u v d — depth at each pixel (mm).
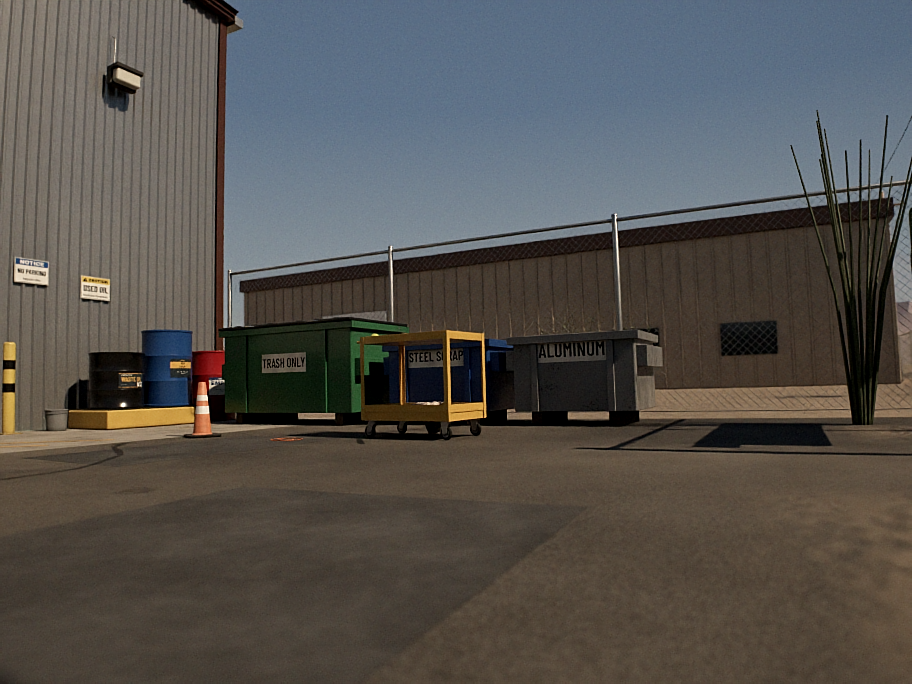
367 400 6680
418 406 4648
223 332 7289
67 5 7263
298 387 6784
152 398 7322
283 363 6897
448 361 4535
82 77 7415
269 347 7003
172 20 8579
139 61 8122
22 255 6718
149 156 8206
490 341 5982
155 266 8221
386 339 4840
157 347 7359
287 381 6859
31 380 6740
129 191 7930
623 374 5409
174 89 8600
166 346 7381
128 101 7962
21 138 6760
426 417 4612
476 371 6048
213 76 9222
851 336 4840
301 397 6759
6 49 6634
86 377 7309
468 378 6055
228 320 9089
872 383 4741
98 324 7476
